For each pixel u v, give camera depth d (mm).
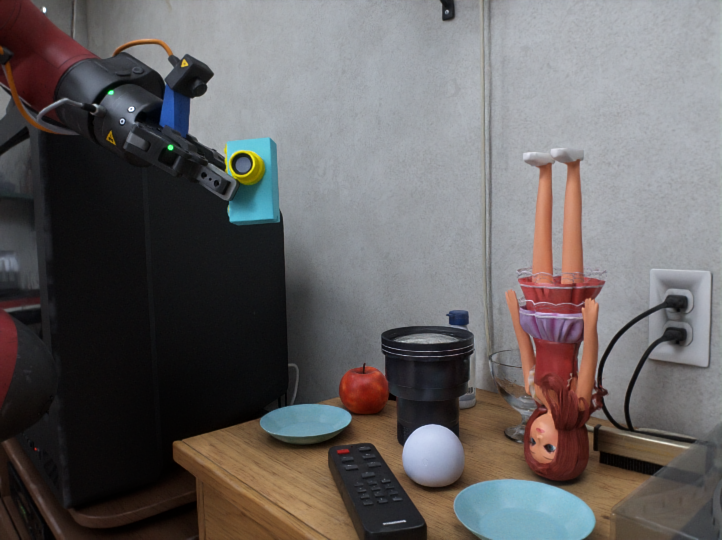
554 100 777
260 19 1329
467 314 811
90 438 757
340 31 1112
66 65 571
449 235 938
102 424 767
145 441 807
